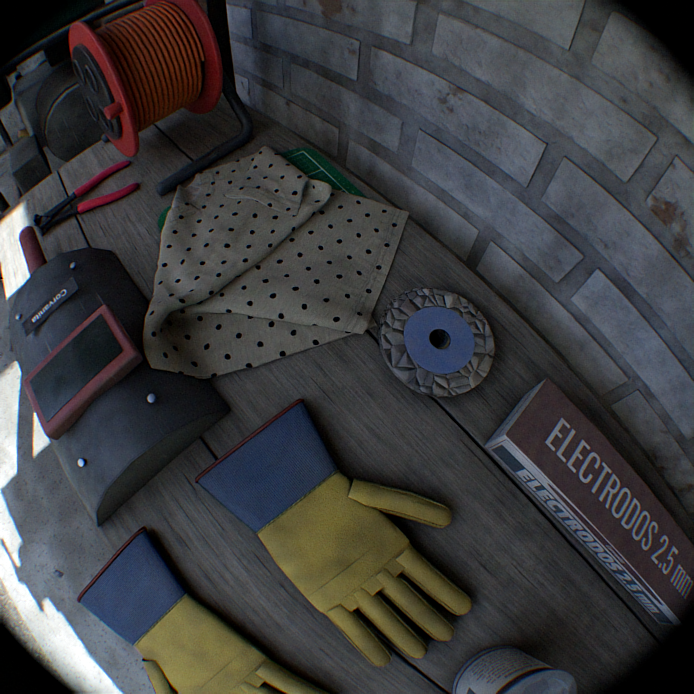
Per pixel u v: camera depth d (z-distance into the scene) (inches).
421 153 19.93
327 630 10.76
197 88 16.79
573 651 9.94
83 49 11.33
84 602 9.59
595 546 11.28
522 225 17.69
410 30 14.23
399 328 14.92
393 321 15.04
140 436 11.10
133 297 15.12
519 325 16.12
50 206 18.50
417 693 9.59
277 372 14.73
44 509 18.71
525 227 17.61
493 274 21.71
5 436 20.40
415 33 14.29
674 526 10.32
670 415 15.33
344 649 10.45
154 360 12.83
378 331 15.39
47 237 17.40
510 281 20.88
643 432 17.71
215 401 13.62
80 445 10.88
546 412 12.41
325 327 15.52
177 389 12.74
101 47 10.64
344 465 13.38
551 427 12.18
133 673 14.71
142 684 14.42
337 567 11.15
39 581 16.36
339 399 14.40
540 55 10.80
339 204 18.30
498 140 15.44
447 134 17.72
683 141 8.29
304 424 13.27
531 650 10.19
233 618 10.72
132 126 14.28
